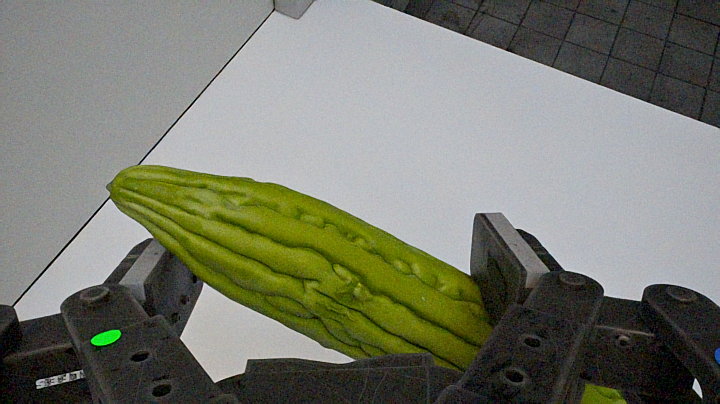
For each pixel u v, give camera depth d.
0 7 0.254
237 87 0.440
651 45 1.705
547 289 0.100
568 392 0.081
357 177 0.399
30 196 0.319
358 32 0.475
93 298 0.095
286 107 0.431
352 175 0.400
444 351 0.128
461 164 0.406
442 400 0.062
